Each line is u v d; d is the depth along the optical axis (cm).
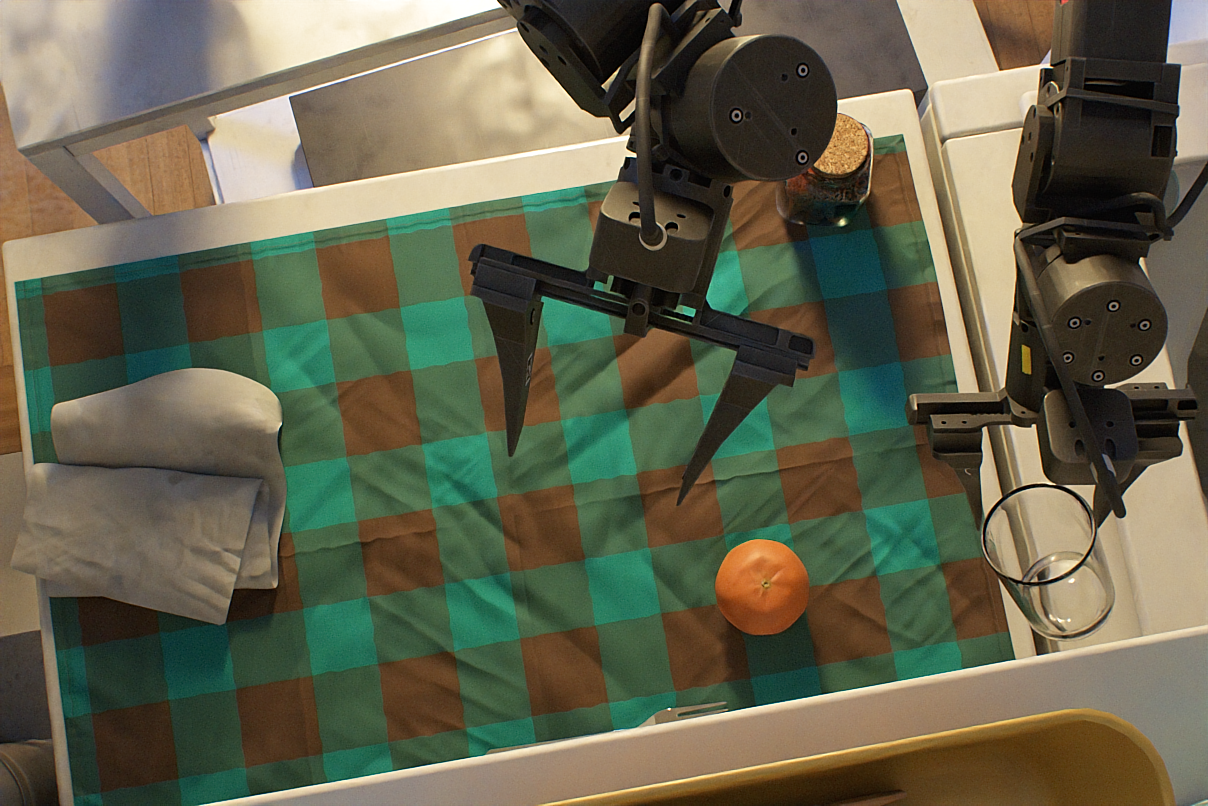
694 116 63.9
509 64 173.7
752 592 98.4
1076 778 37.4
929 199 108.7
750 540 101.3
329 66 108.3
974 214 108.6
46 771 109.1
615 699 102.3
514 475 105.0
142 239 108.4
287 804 39.6
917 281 107.5
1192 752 39.7
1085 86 78.2
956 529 104.3
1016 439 105.6
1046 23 208.5
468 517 104.6
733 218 108.3
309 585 103.8
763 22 174.5
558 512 104.6
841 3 174.8
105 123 106.3
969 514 104.5
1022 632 103.1
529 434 105.6
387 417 105.9
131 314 107.3
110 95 106.6
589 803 32.8
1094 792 36.5
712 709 102.2
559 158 109.3
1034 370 85.1
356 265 107.8
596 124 172.3
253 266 107.9
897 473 105.0
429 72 173.5
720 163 64.2
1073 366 77.4
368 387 106.3
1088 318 75.8
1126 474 79.8
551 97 172.9
